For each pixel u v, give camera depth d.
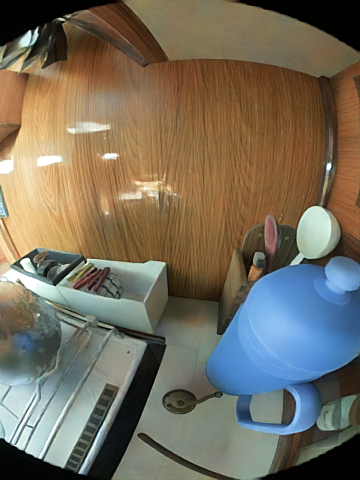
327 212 0.141
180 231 0.271
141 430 0.090
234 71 0.108
